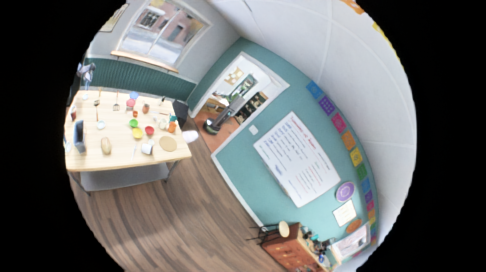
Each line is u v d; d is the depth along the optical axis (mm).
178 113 1967
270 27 986
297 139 1629
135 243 344
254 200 2002
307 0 205
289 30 790
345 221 990
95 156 241
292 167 1662
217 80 2422
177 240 807
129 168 818
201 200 1573
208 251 927
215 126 3004
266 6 569
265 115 1900
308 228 1402
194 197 1523
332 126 1342
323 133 1424
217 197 1847
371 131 658
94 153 239
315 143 1482
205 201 1612
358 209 881
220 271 690
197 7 919
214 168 2338
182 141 1074
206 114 3717
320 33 483
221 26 1617
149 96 2014
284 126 1731
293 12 455
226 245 1170
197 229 1135
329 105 1350
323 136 1424
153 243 540
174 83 2271
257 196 1972
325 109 1293
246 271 834
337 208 1162
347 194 1105
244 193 2112
